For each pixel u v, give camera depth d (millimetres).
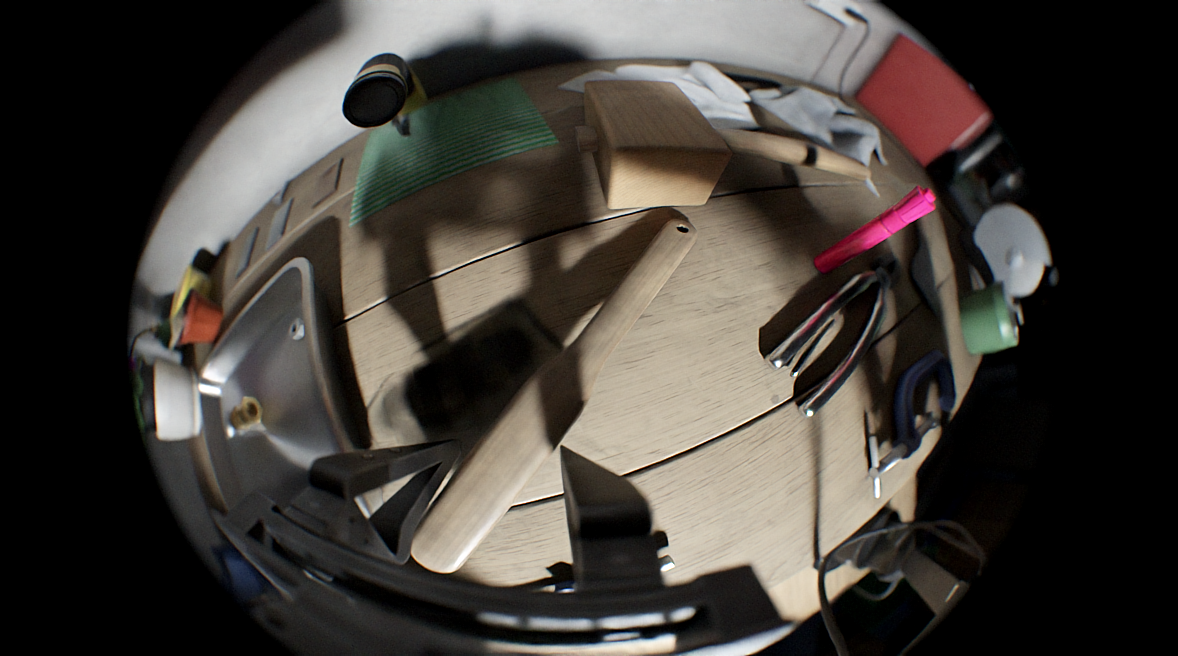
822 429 156
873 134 185
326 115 165
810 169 210
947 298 185
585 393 127
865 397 161
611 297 146
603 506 62
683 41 231
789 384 163
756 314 173
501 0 115
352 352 164
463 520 97
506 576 133
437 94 238
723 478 151
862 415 157
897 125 252
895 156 251
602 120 135
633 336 169
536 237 183
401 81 80
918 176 247
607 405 160
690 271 178
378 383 160
